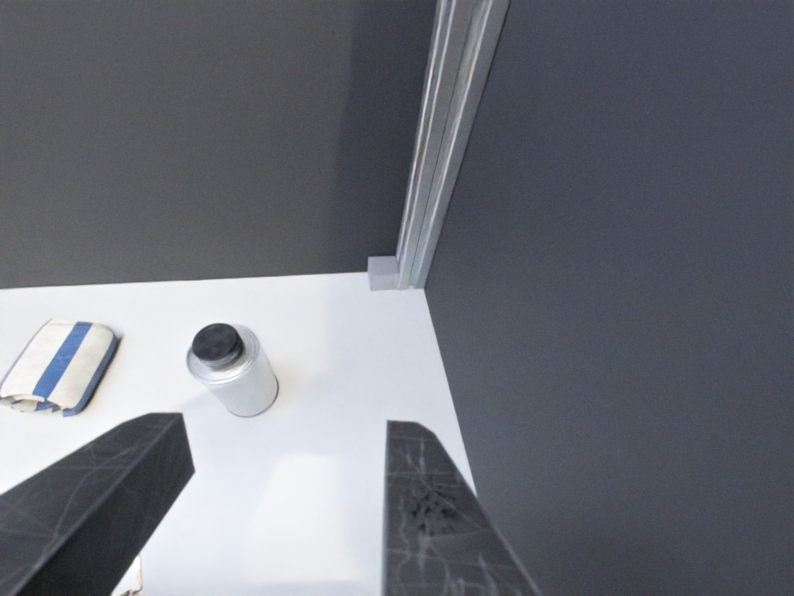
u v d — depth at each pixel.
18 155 0.290
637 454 0.147
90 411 0.343
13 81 0.248
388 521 0.073
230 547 0.291
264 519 0.305
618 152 0.147
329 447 0.345
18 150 0.286
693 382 0.122
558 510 0.206
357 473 0.334
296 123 0.300
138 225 0.365
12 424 0.329
